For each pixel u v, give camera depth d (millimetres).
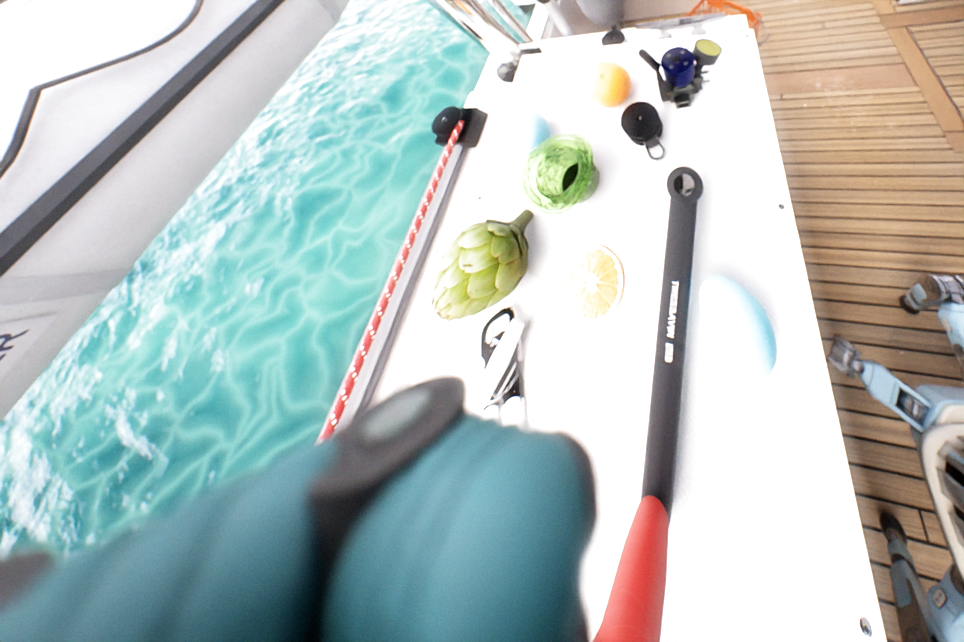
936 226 890
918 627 472
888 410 726
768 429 229
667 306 259
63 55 566
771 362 216
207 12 715
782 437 225
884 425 716
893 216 929
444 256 283
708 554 205
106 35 605
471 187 446
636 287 302
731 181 334
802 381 239
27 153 515
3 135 505
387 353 340
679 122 391
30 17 573
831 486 208
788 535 201
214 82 716
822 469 213
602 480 236
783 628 184
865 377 607
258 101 821
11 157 496
